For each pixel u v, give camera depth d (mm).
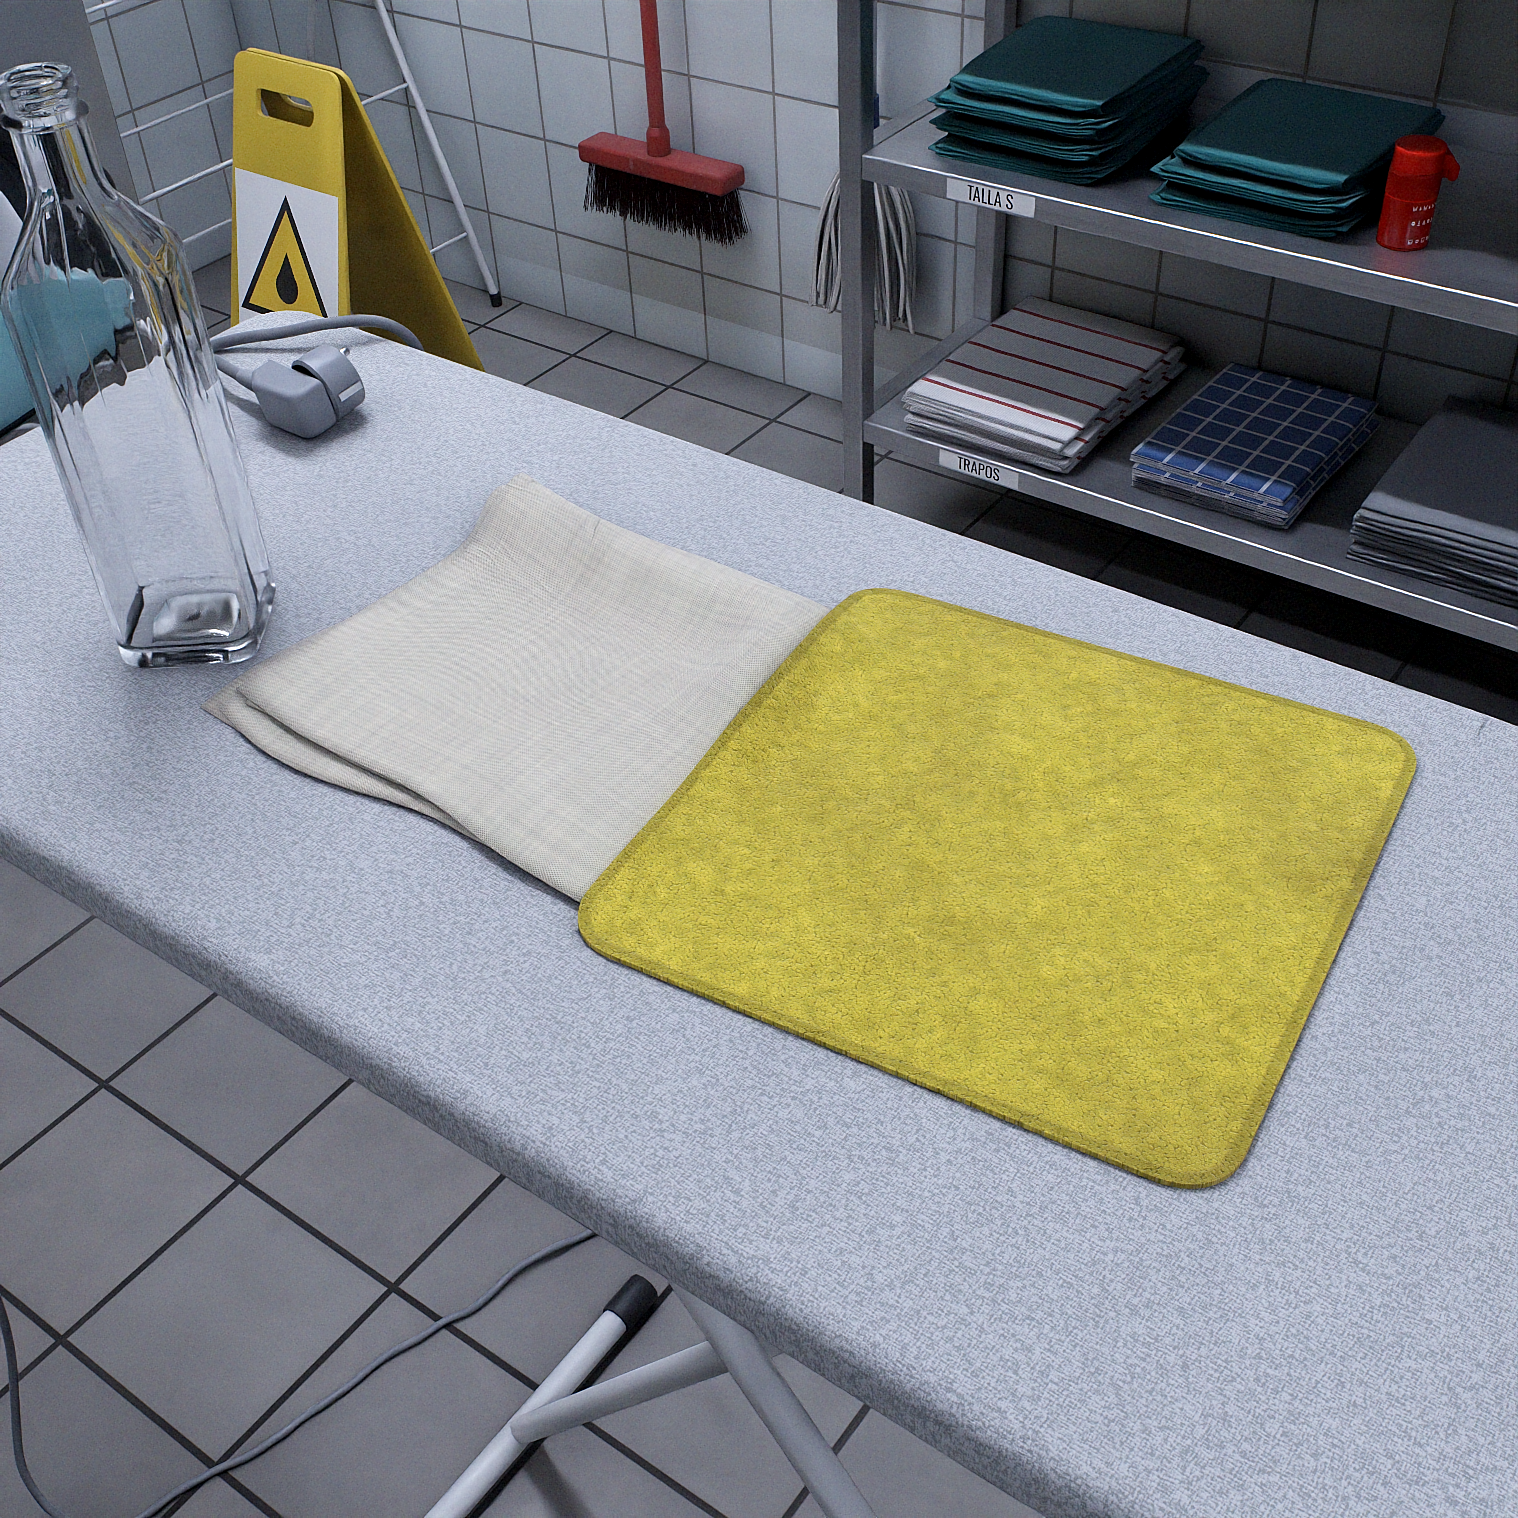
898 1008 585
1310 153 1792
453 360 2587
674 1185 537
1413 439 1973
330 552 817
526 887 640
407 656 744
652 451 874
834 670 720
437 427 902
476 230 2963
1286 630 2194
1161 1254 511
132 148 2961
